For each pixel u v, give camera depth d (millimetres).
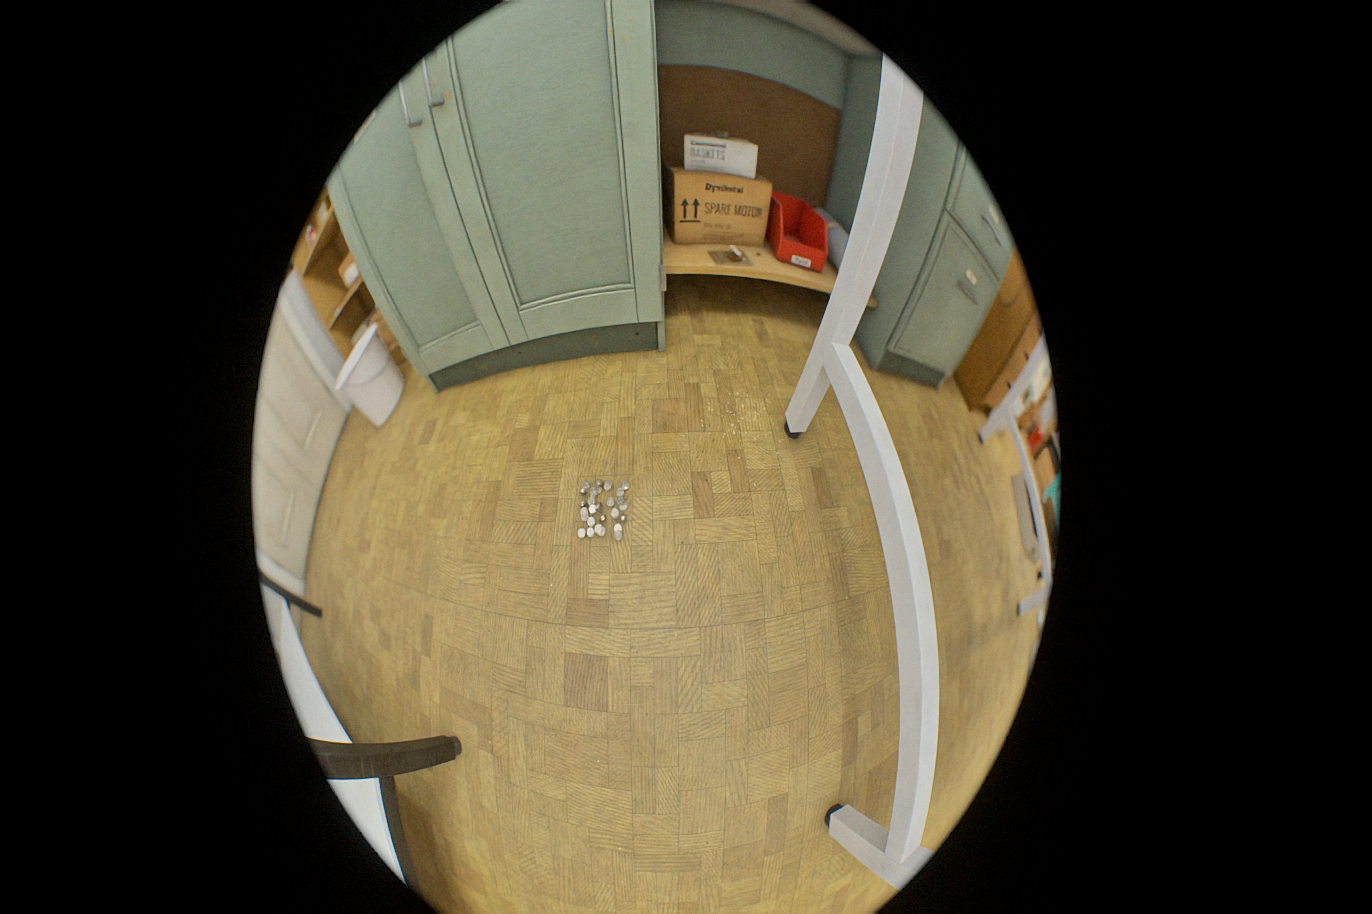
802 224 589
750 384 575
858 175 402
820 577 398
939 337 415
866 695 299
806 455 496
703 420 538
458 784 250
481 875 151
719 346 630
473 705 327
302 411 379
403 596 400
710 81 370
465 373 625
